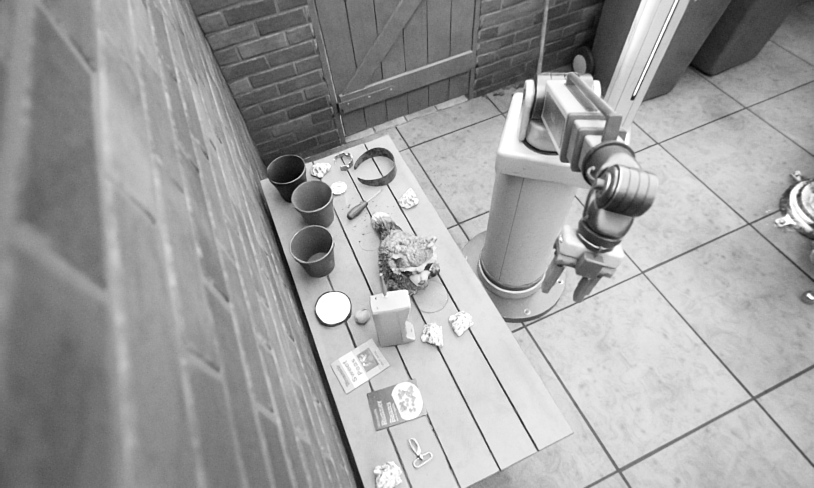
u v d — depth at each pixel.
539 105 1.096
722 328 1.784
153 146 0.441
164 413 0.248
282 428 0.501
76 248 0.228
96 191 0.277
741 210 2.085
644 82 1.089
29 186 0.210
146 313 0.276
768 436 1.560
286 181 1.361
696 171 2.233
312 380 0.889
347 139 2.566
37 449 0.153
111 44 0.433
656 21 0.968
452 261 1.179
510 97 2.653
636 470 1.536
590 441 1.597
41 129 0.241
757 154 2.262
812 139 2.287
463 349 1.044
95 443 0.184
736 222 2.051
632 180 0.601
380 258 1.136
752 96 2.493
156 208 0.382
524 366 1.011
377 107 2.438
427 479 0.901
